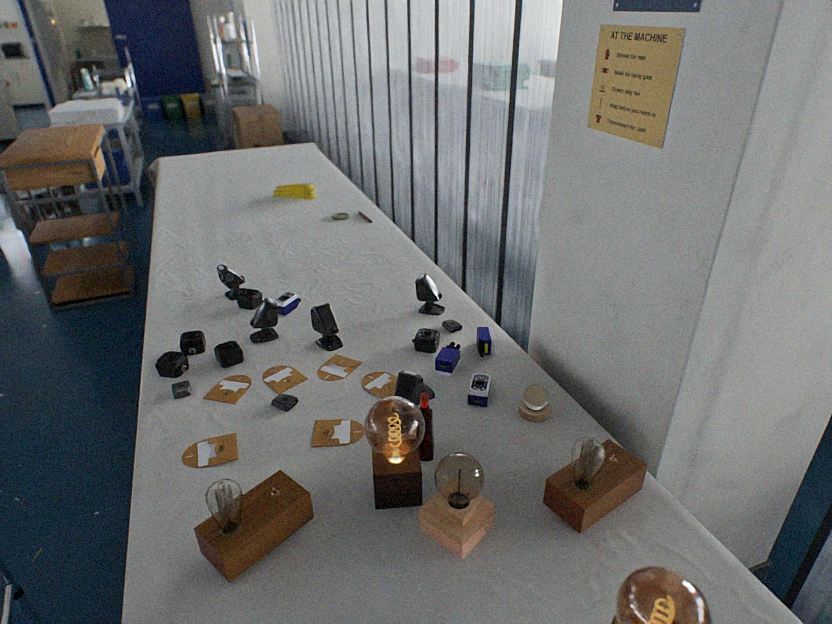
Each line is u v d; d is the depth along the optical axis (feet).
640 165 3.978
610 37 4.001
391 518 3.833
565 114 4.669
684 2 3.371
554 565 3.494
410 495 3.865
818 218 3.720
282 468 4.265
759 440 4.790
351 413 4.819
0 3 35.281
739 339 4.025
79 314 11.971
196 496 4.038
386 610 3.256
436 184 10.111
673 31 3.485
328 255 7.834
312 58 17.711
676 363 4.015
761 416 4.620
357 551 3.609
